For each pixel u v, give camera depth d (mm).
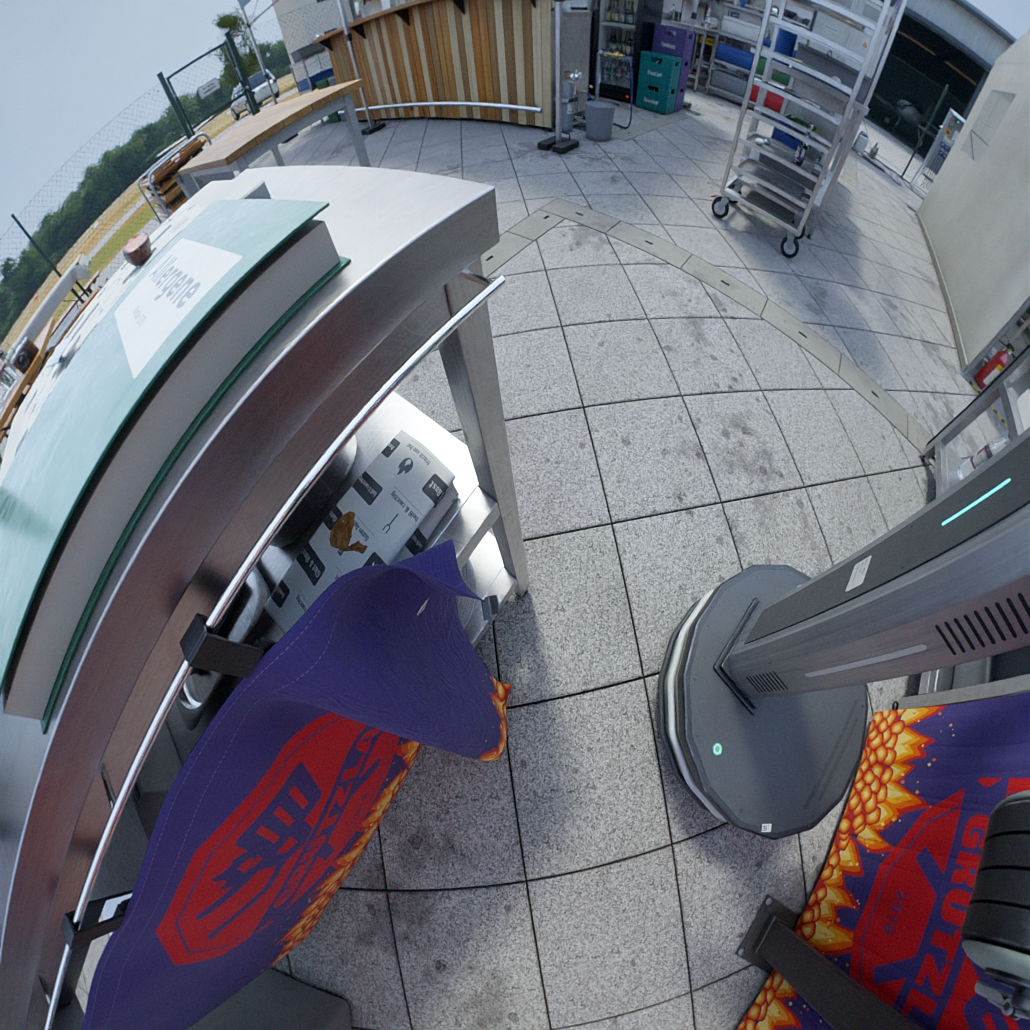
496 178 1928
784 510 1043
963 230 1442
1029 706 305
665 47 2245
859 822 628
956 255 1543
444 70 2194
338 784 454
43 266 42345
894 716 694
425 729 420
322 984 604
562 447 1134
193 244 155
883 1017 239
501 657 923
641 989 616
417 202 191
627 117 2574
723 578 974
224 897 247
